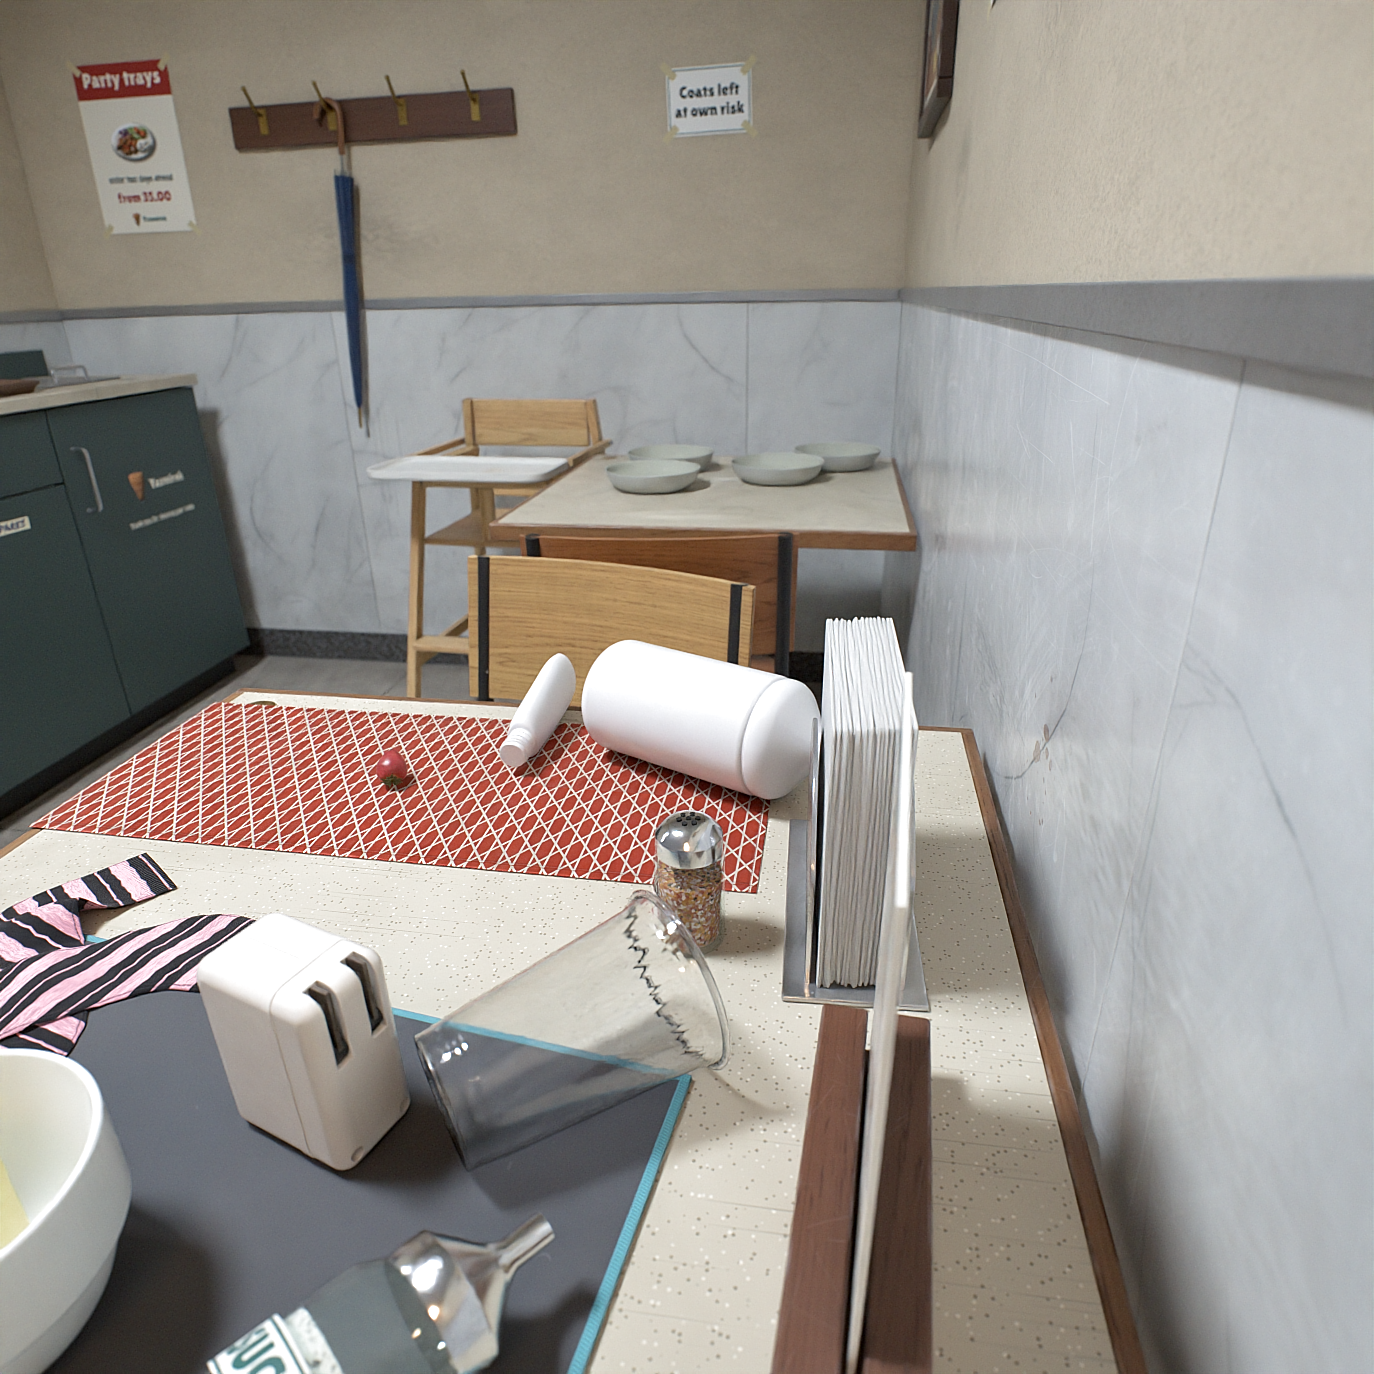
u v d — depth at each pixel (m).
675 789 0.704
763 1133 0.415
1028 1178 0.391
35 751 2.097
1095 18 0.533
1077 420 0.543
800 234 2.274
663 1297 0.347
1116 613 0.451
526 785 0.713
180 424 2.514
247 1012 0.370
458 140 2.312
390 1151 0.405
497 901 0.579
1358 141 0.248
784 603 1.280
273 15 2.258
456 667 2.923
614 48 2.172
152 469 2.419
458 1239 0.316
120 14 2.312
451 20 2.202
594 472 1.960
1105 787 0.455
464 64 2.237
